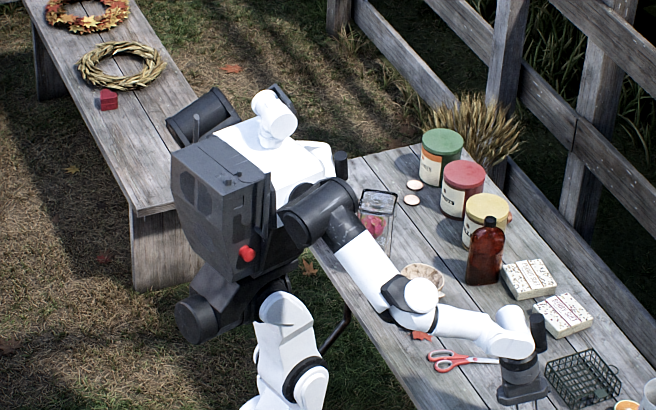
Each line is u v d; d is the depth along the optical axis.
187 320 3.404
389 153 4.345
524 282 3.852
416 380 3.590
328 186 3.151
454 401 3.537
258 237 3.265
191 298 3.407
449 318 3.150
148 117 4.959
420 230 4.061
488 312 3.802
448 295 3.848
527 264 3.911
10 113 5.705
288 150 3.264
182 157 3.215
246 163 3.211
